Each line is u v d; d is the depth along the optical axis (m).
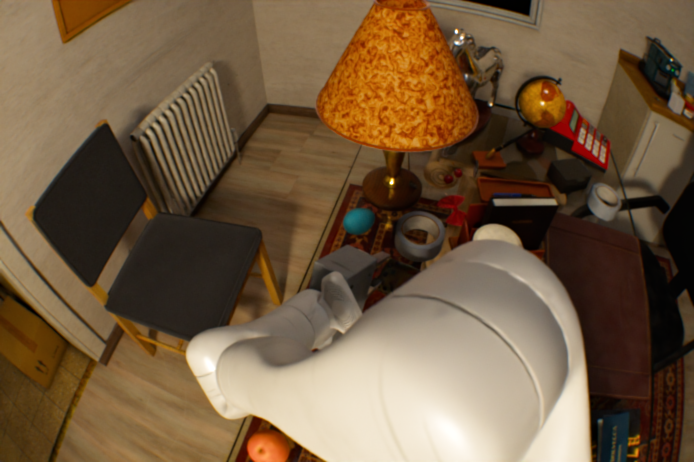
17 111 0.809
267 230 1.935
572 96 1.811
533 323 0.119
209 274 1.185
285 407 0.172
